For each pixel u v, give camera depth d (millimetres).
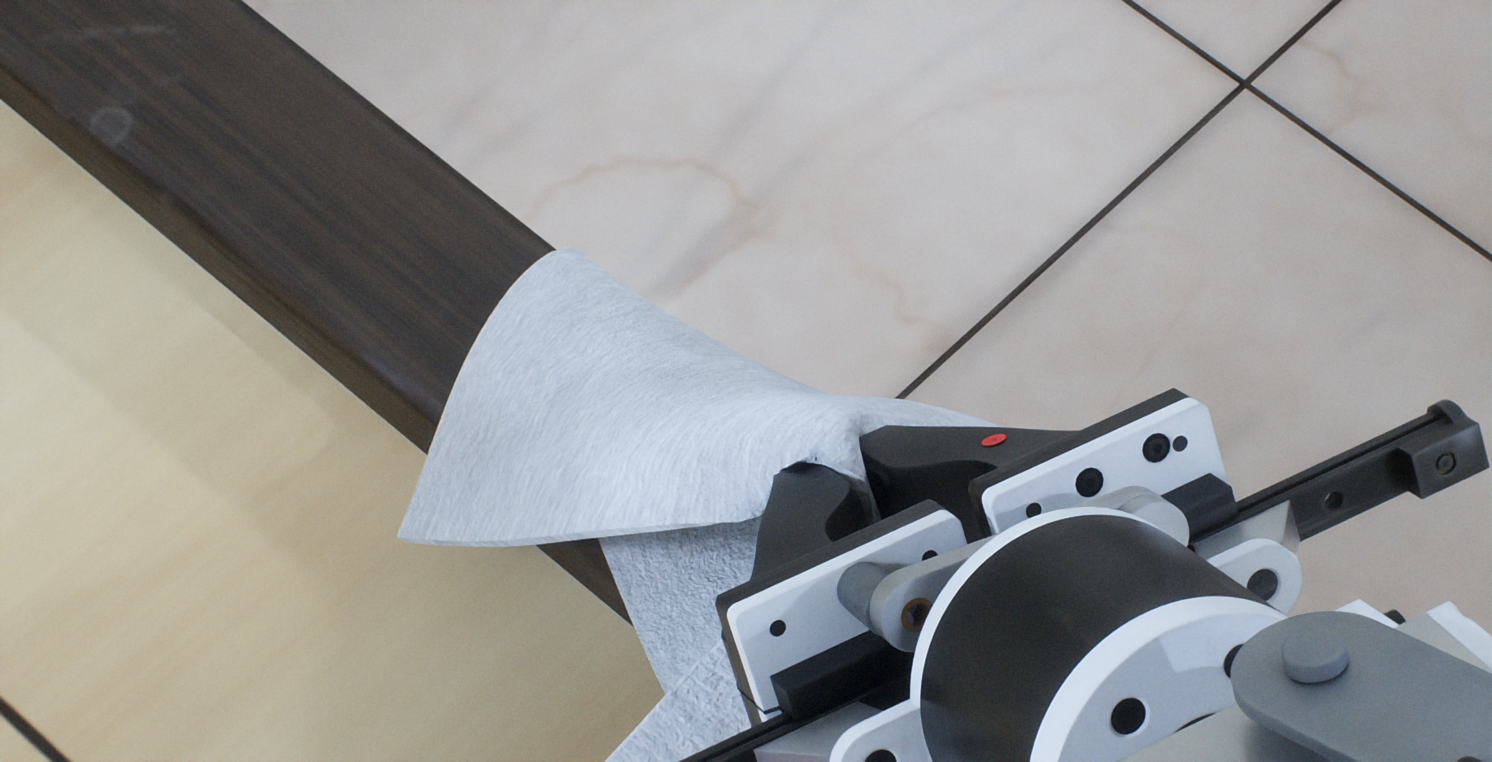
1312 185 1696
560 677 806
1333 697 535
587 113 1716
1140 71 1729
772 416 741
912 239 1680
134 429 838
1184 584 610
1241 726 547
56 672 807
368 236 842
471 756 797
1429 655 539
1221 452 1623
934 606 639
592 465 770
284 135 857
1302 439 1627
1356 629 547
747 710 671
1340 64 1732
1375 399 1637
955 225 1684
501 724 800
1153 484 676
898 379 1642
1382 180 1698
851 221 1685
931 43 1737
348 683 805
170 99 862
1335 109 1718
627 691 805
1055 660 605
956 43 1737
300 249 840
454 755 797
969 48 1736
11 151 878
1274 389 1640
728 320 1658
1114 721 596
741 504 738
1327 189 1695
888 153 1705
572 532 762
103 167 865
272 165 852
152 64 867
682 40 1738
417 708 802
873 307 1662
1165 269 1672
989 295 1665
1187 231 1683
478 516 790
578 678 806
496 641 811
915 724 640
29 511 827
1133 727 598
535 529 772
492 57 1732
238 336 851
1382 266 1674
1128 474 673
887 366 1646
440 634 812
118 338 851
